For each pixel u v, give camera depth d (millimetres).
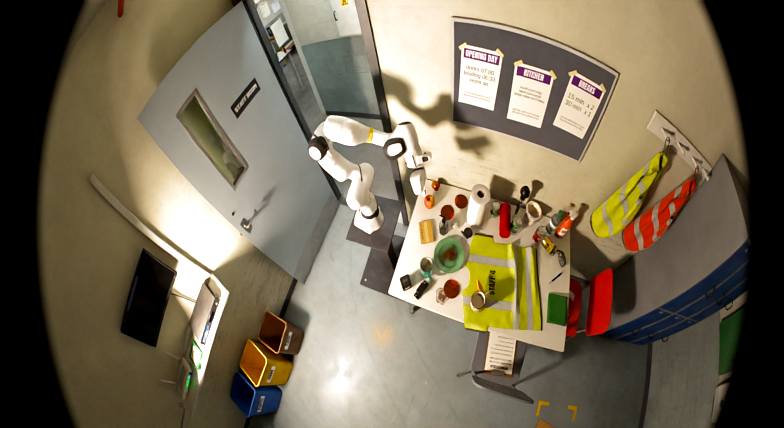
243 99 1147
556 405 1322
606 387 1194
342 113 3312
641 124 522
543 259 1219
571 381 1364
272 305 1975
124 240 568
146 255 697
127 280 590
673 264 566
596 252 1303
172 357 901
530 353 1589
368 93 2838
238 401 1432
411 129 975
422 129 1300
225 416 1367
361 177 1232
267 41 1191
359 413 1659
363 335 1955
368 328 1975
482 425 1438
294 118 1642
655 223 669
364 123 3167
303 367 1900
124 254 570
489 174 1335
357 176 1242
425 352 1800
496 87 873
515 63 741
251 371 1590
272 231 1702
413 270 1367
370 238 1517
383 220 1557
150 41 460
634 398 983
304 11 2052
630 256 1087
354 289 2156
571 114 750
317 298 2181
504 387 1058
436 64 938
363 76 2639
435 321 1896
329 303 2138
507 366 1242
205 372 1196
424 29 822
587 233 1230
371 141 1110
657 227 651
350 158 2907
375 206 1415
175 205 918
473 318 1177
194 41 744
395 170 1701
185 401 856
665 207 547
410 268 1376
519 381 1517
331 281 2233
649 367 994
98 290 366
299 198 1943
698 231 345
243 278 1584
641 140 566
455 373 1677
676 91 273
